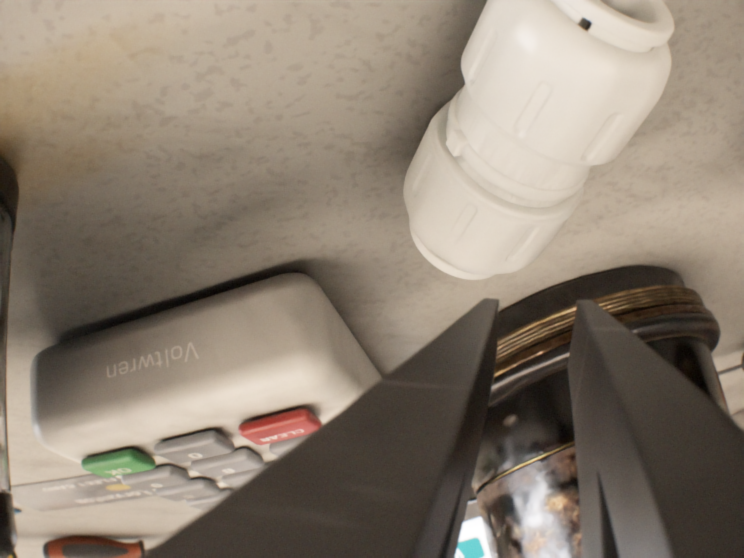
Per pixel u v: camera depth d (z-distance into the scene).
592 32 0.076
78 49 0.087
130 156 0.110
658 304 0.179
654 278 0.189
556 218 0.103
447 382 0.053
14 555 0.372
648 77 0.078
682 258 0.195
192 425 0.144
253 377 0.137
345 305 0.175
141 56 0.092
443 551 0.053
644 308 0.178
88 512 0.336
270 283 0.146
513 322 0.192
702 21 0.104
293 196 0.130
